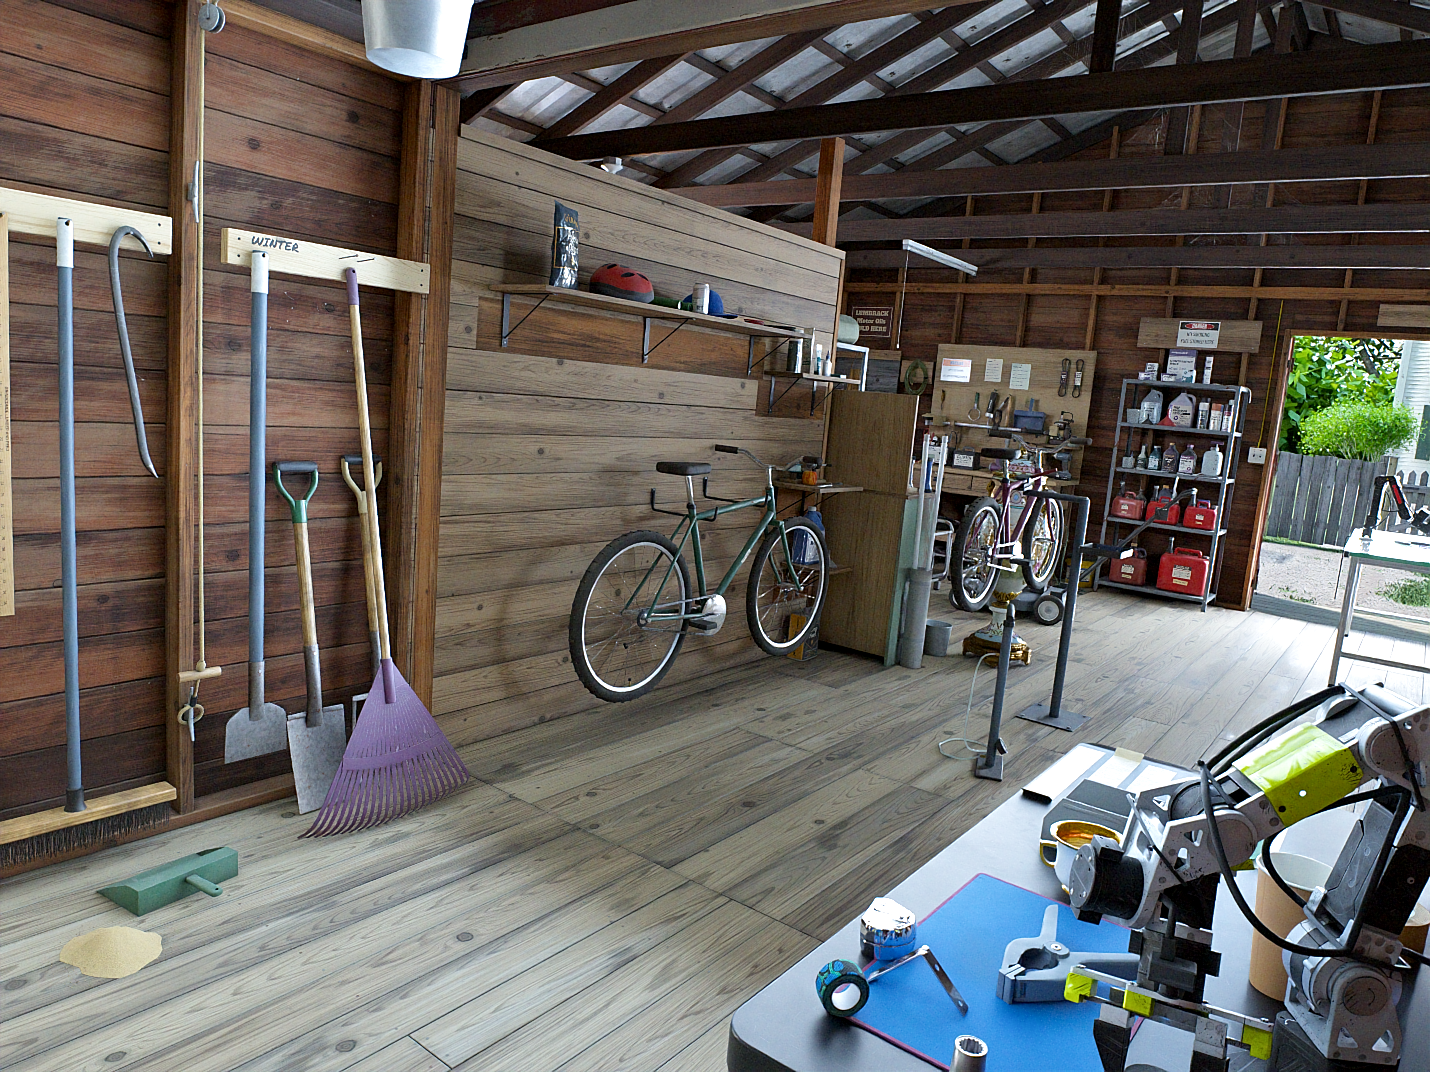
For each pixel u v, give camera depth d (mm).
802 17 2175
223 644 2776
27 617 2360
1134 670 5372
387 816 2858
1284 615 7490
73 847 2338
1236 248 6545
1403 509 5844
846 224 6973
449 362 3142
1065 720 4339
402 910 2369
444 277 3073
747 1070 882
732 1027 905
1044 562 5171
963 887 1208
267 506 2816
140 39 2355
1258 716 4678
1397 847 802
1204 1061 778
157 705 2649
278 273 2733
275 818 2778
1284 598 8343
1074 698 4723
